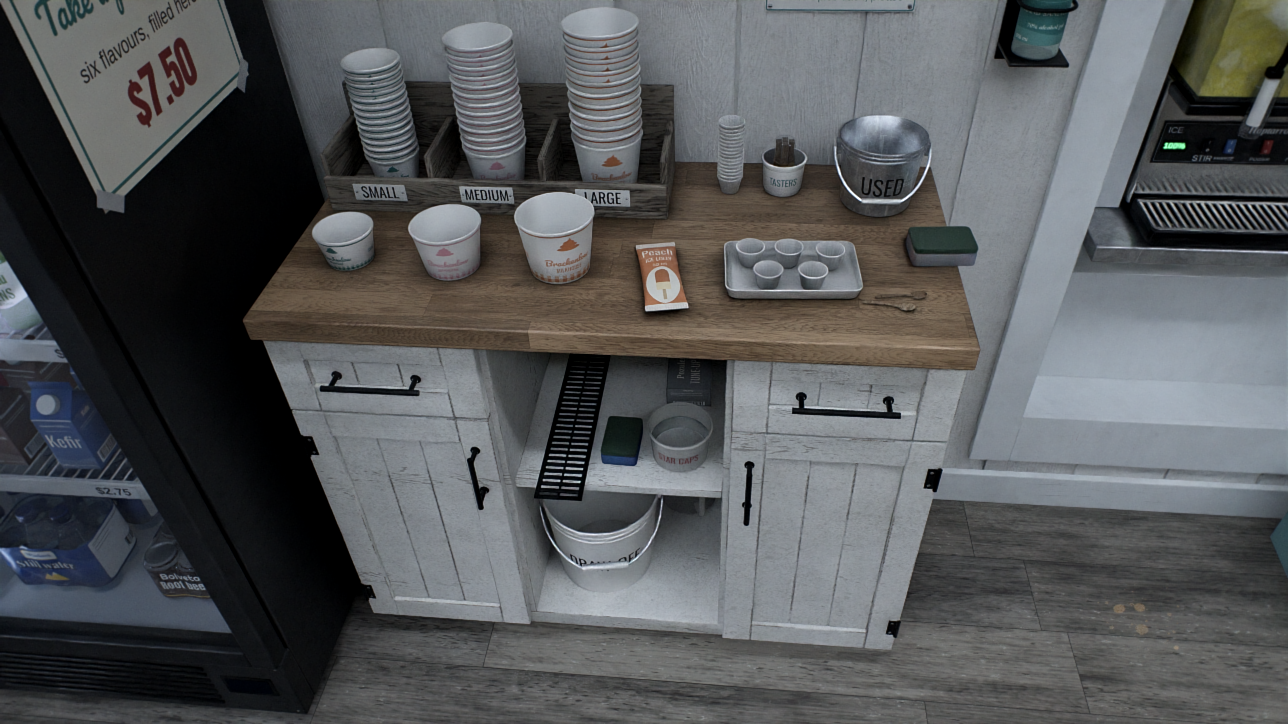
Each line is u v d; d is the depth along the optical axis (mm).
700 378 1726
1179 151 1673
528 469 1624
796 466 1461
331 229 1436
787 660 1872
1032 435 2011
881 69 1516
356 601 2014
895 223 1466
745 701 1807
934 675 1837
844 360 1262
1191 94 1550
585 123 1434
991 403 1959
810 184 1567
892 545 1557
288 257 1447
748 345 1262
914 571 2028
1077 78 1493
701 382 1717
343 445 1540
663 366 1824
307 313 1334
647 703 1811
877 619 1705
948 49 1483
